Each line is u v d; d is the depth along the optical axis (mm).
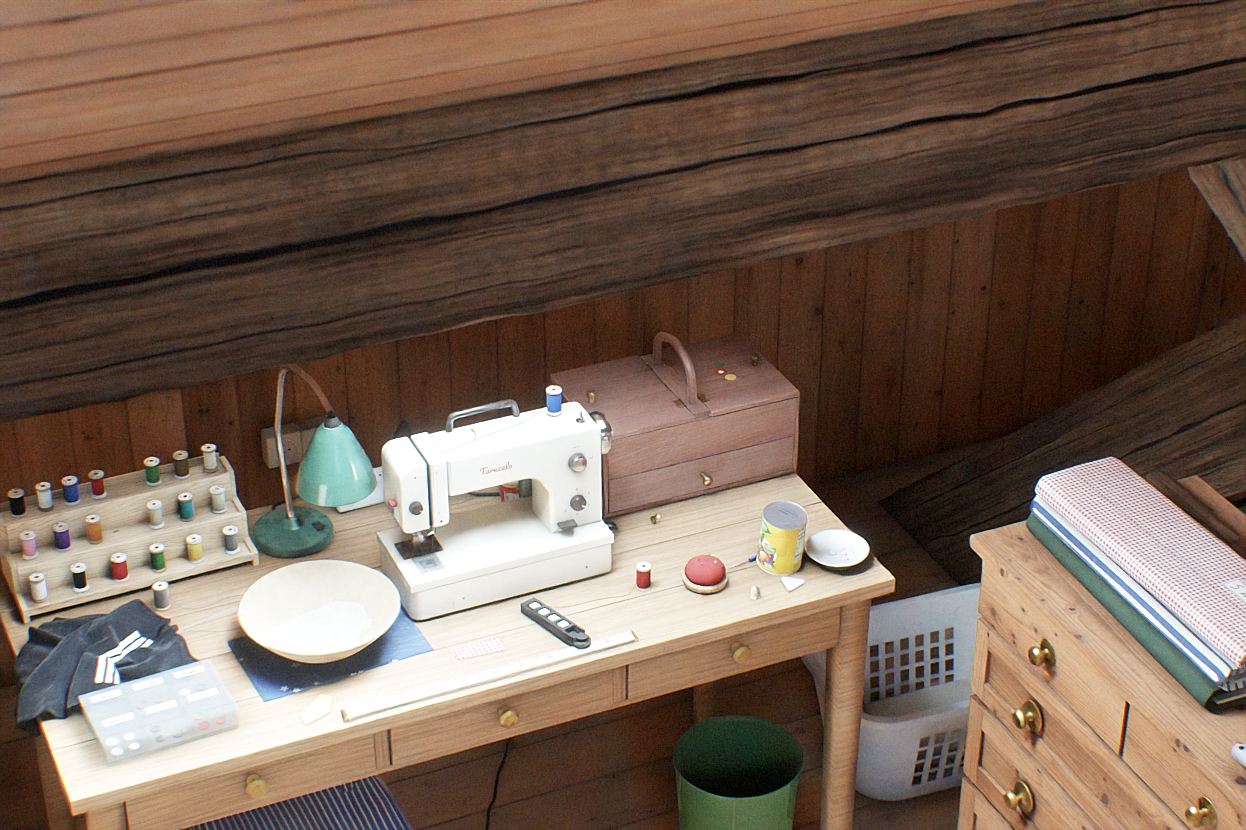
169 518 4004
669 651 3842
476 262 1809
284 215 1722
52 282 1672
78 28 1132
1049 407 5815
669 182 1849
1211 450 4256
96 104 1369
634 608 3903
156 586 3877
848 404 5535
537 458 3856
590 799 4632
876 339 5476
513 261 1822
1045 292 5627
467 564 3870
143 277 1702
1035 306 5635
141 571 3956
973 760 4162
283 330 1768
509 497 4064
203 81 1372
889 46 1877
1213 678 3532
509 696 3789
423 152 1744
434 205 1771
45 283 1670
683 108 1819
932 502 5289
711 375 4220
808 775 4695
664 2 1465
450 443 3824
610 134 1806
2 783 4670
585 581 3969
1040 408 5804
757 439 4183
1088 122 2001
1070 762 3862
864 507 5526
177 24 1179
